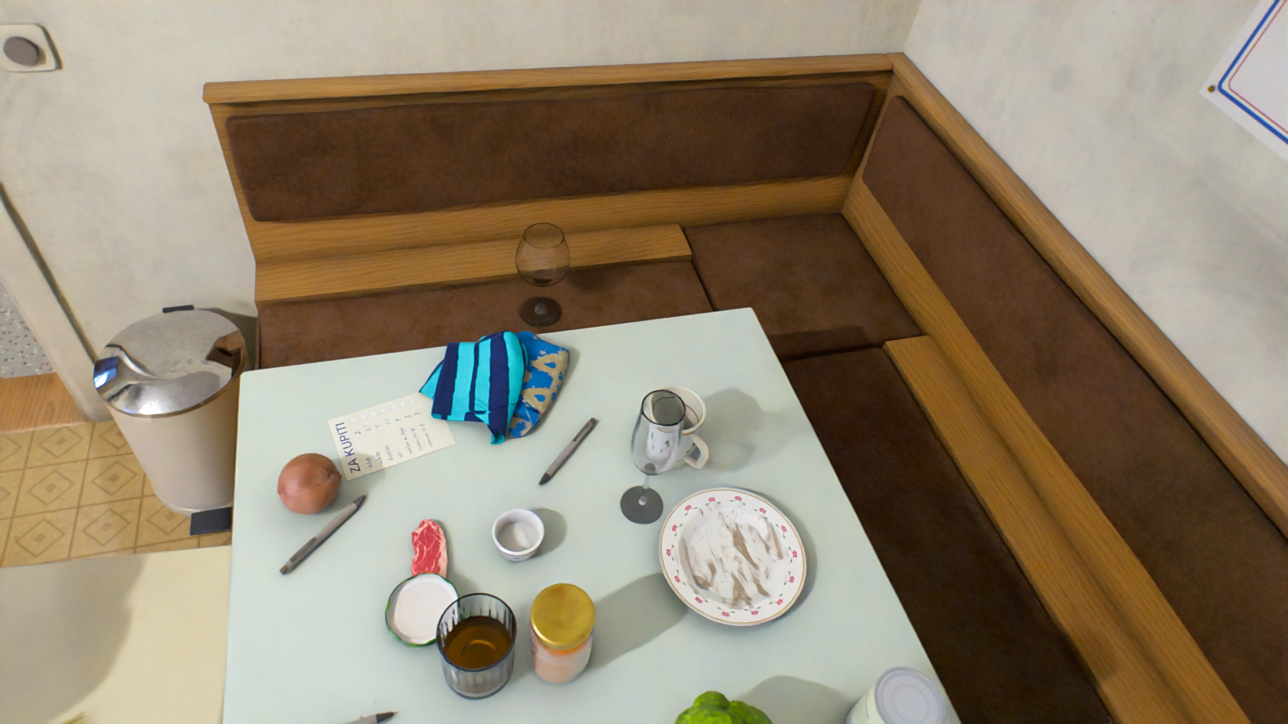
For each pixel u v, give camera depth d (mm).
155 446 1628
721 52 1689
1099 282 1330
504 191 1725
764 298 1831
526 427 1168
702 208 1963
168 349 1609
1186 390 1188
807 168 1906
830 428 1605
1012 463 1588
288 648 930
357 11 1431
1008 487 1548
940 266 1685
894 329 1816
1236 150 1127
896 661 996
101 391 1567
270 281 1702
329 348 1605
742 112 1738
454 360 1219
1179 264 1230
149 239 1650
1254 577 1117
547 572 1026
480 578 1011
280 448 1105
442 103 1567
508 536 1046
